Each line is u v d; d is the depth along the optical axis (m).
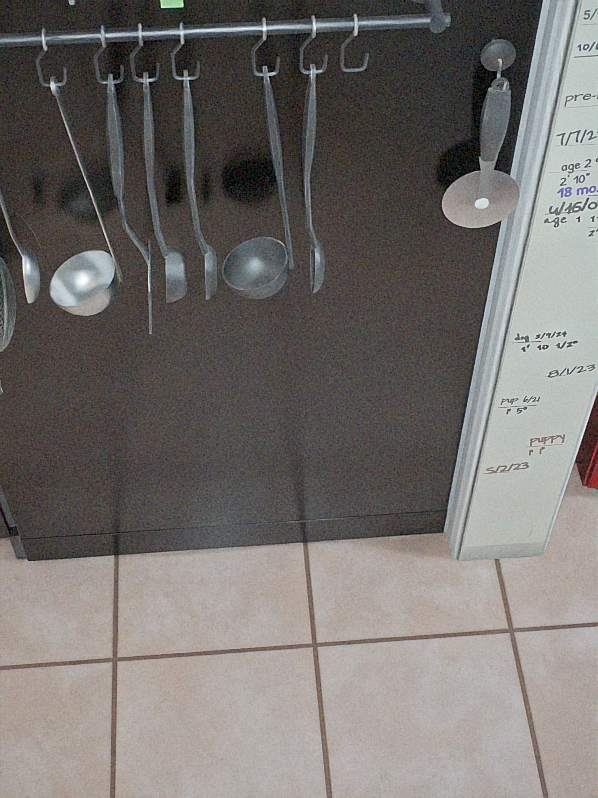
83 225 1.381
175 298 1.344
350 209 1.395
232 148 1.308
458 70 1.249
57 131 1.270
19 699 1.846
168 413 1.680
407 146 1.325
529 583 1.972
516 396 1.637
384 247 1.450
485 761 1.787
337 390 1.669
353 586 1.968
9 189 1.328
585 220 1.375
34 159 1.297
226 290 1.488
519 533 1.936
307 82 1.245
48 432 1.693
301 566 1.991
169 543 1.961
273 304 1.516
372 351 1.607
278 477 1.832
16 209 1.353
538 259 1.421
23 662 1.884
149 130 1.170
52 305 1.484
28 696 1.849
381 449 1.794
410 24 1.104
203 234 1.408
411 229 1.429
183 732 1.814
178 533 1.939
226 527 1.936
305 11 1.177
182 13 1.167
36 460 1.745
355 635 1.913
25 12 1.152
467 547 1.961
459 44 1.223
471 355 1.631
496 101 1.240
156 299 1.491
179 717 1.828
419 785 1.764
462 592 1.961
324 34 1.200
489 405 1.659
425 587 1.967
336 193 1.373
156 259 1.435
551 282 1.456
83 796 1.753
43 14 1.156
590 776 1.773
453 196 1.352
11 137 1.271
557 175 1.316
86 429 1.694
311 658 1.889
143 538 1.942
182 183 1.342
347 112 1.281
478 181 1.336
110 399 1.644
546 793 1.759
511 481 1.809
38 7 1.149
